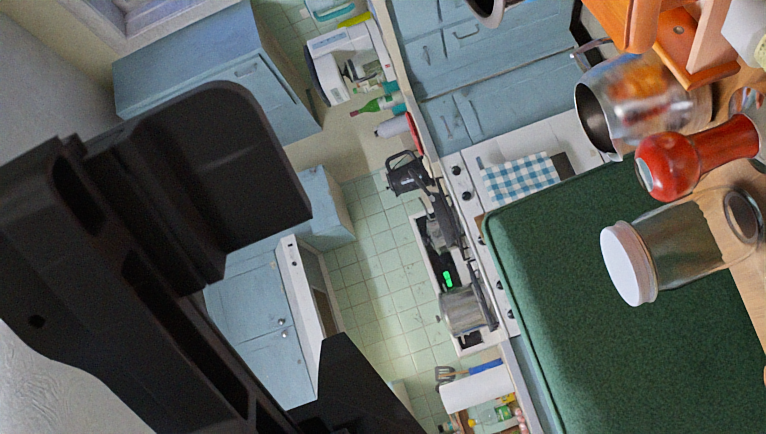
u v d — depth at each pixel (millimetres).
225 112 80
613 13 204
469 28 1984
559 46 2221
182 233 81
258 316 2431
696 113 337
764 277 351
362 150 2901
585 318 648
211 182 86
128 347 76
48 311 77
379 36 2057
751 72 288
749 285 376
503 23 2031
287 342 2366
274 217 92
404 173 2575
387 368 2568
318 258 2769
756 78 286
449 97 2225
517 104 2171
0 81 1671
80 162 71
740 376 572
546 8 2014
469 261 1984
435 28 1951
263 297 2451
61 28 1978
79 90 2195
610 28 213
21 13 1818
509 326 1877
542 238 698
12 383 1320
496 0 183
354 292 2698
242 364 102
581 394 627
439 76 2282
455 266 2543
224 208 89
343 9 2044
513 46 2238
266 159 86
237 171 86
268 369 2357
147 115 79
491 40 2108
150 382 80
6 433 1228
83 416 1554
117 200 76
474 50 2142
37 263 65
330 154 2929
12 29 1810
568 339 649
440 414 2465
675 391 590
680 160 272
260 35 2311
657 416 591
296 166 2948
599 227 676
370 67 2304
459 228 2397
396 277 2680
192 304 92
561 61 2178
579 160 1975
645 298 340
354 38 2075
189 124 80
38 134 1819
